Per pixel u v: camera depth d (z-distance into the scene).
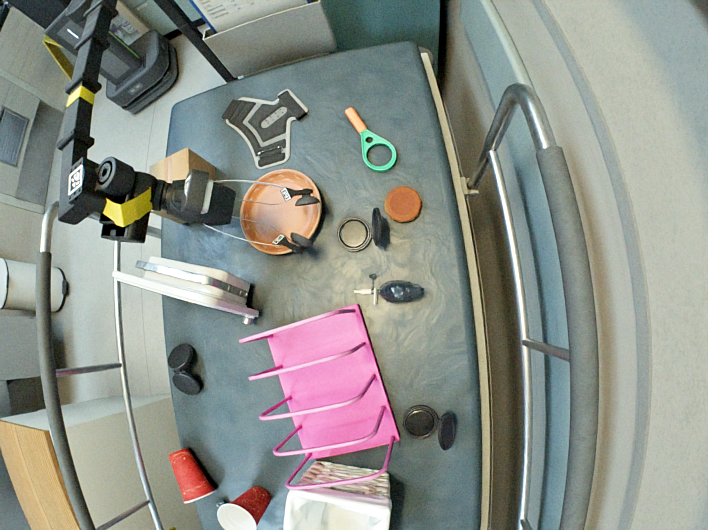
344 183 0.607
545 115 0.287
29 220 1.721
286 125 0.644
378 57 0.632
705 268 0.164
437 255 0.559
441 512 0.491
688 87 0.142
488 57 0.556
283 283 0.605
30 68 1.541
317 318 0.431
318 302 0.588
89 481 0.736
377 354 0.557
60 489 0.630
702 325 0.168
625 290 0.296
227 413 0.595
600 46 0.243
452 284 0.547
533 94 0.293
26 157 1.655
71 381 1.603
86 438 0.809
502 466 0.886
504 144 0.665
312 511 0.463
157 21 1.545
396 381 0.544
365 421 0.528
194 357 0.623
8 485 0.788
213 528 0.567
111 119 1.800
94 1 0.420
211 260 0.642
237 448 0.582
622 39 0.202
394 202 0.569
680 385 0.190
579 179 0.377
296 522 0.413
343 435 0.531
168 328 0.644
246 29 0.578
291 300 0.598
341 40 0.827
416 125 0.595
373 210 0.552
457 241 0.557
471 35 0.613
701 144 0.147
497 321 0.951
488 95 0.690
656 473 0.197
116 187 0.340
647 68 0.184
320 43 0.658
